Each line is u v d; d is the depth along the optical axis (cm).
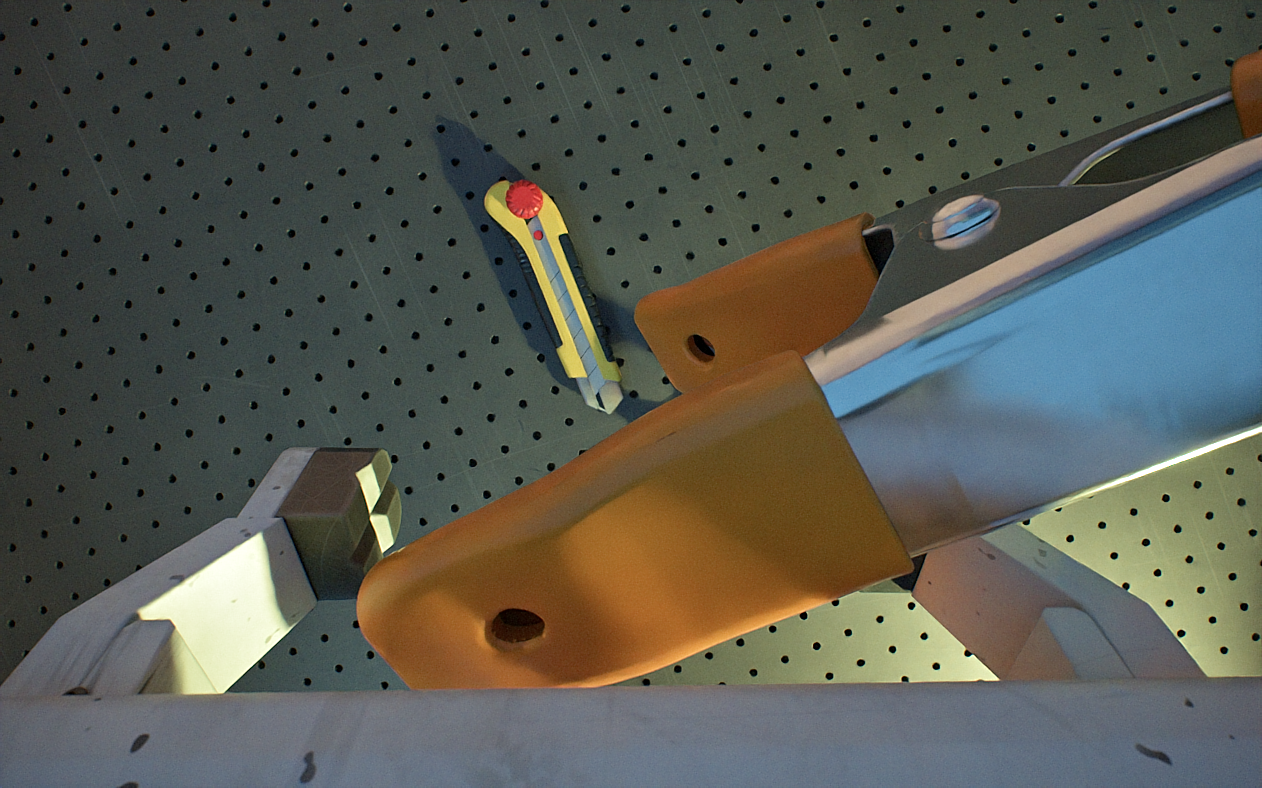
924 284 7.4
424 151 45.3
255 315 45.8
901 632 47.7
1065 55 45.5
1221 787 5.2
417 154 45.3
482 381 46.3
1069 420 6.8
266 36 44.7
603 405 45.2
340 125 45.1
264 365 46.0
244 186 45.3
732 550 7.9
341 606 47.0
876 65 45.4
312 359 46.0
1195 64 45.7
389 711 5.7
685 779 5.2
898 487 7.3
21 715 5.6
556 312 44.3
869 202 45.9
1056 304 6.4
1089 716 5.7
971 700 5.8
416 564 8.6
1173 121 8.2
